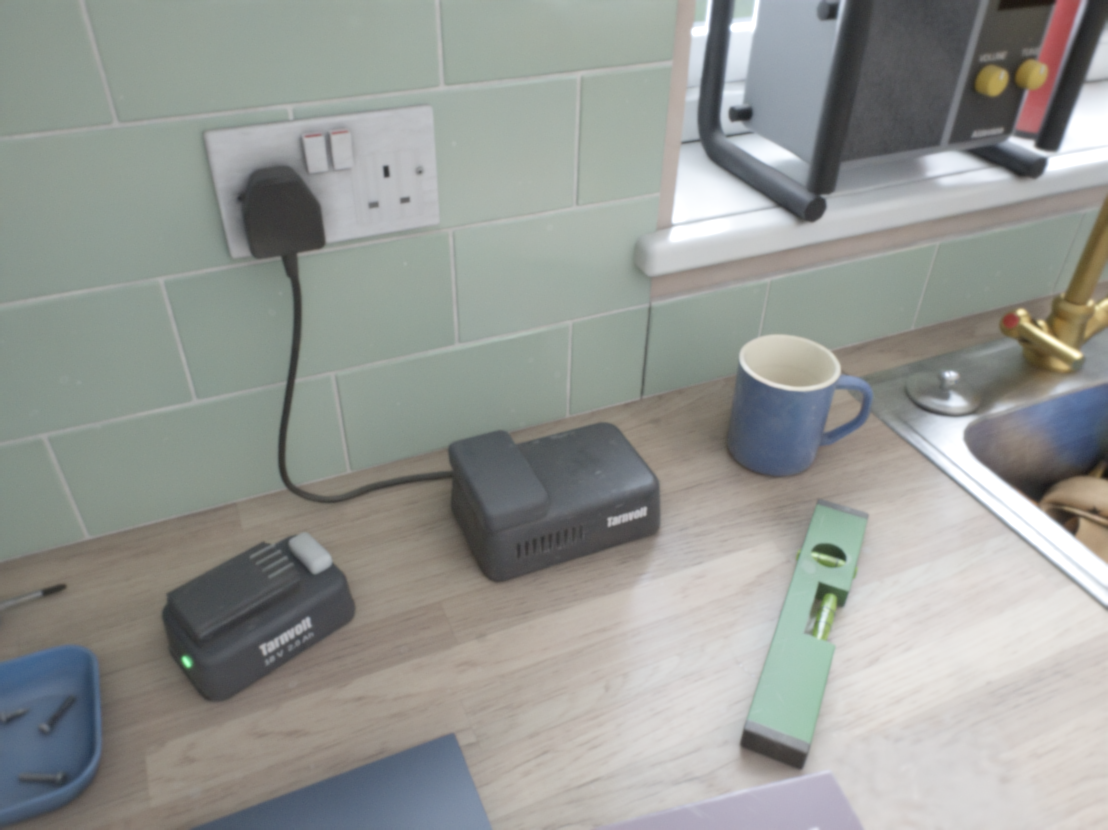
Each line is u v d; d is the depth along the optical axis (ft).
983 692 1.918
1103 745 1.822
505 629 2.030
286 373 2.186
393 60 1.864
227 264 1.969
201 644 1.805
